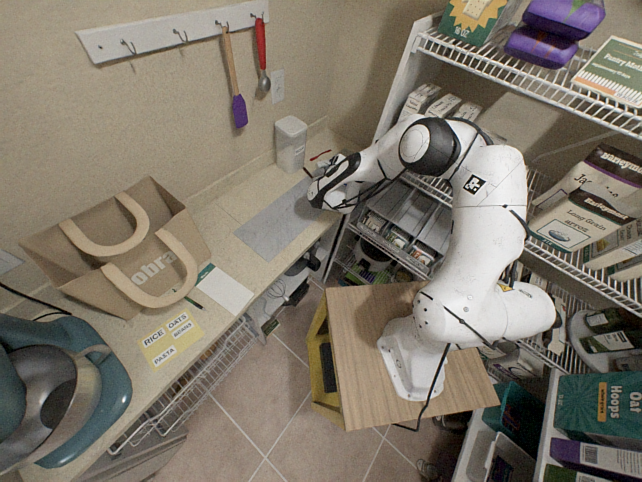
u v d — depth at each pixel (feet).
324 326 5.418
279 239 3.003
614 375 2.362
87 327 2.157
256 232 3.021
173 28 1.796
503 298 1.330
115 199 2.084
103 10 1.510
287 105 3.345
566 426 2.447
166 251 2.199
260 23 2.162
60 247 1.976
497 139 2.349
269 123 3.272
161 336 2.269
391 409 2.061
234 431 4.251
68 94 1.605
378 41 3.088
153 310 2.393
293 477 4.017
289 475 4.025
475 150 1.351
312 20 2.830
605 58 1.439
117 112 1.872
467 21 1.654
